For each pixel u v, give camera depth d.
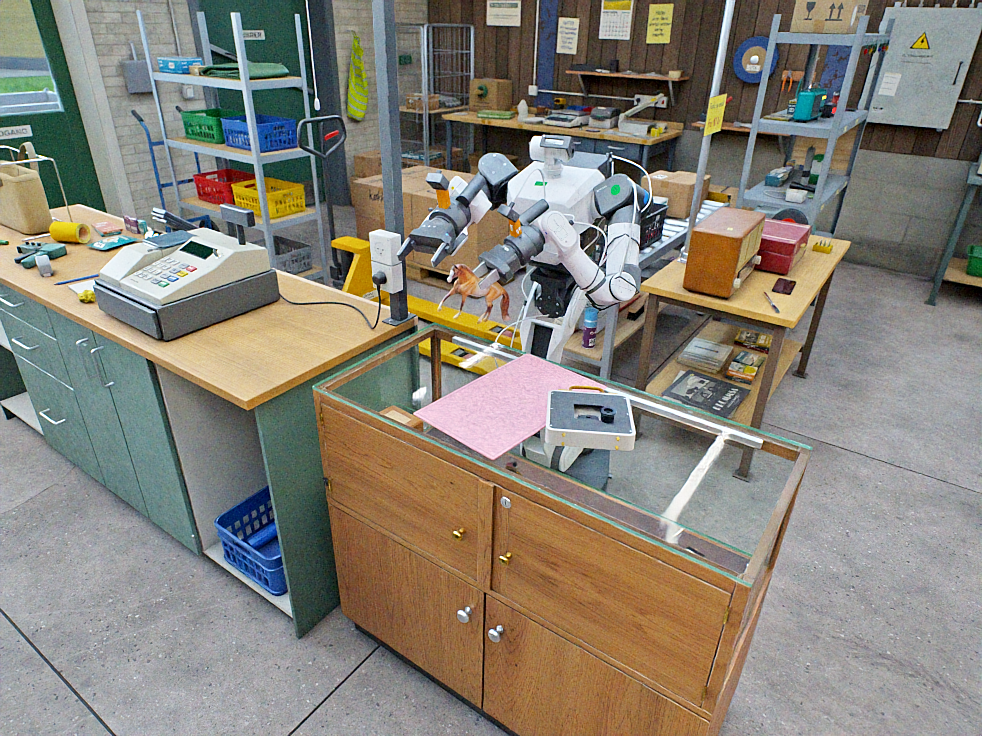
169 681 1.899
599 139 5.518
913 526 2.556
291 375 1.673
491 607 1.543
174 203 5.166
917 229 5.044
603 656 1.374
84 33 4.306
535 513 1.326
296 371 1.692
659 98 5.517
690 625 1.197
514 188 1.904
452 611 1.649
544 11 6.100
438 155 6.883
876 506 2.658
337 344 1.835
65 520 2.486
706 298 2.569
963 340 4.093
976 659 2.022
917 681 1.950
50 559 2.309
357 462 1.641
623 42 5.794
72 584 2.211
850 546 2.450
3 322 2.481
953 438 3.111
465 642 1.670
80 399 2.305
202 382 1.654
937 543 2.475
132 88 4.613
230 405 2.130
